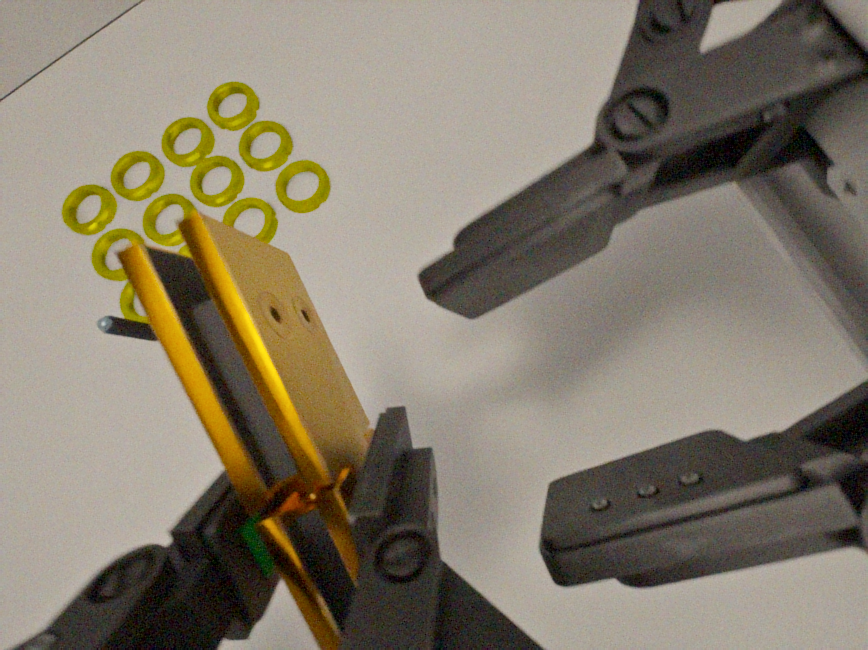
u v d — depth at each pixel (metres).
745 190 0.074
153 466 0.296
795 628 0.247
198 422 0.299
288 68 0.353
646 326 0.289
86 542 0.289
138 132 0.352
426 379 0.293
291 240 0.321
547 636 0.257
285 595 0.273
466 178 0.320
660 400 0.278
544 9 0.345
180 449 0.296
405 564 0.050
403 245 0.314
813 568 0.253
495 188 0.317
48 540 0.291
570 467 0.275
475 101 0.333
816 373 0.274
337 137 0.336
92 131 0.356
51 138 0.358
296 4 0.365
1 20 0.329
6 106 0.369
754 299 0.287
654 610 0.255
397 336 0.300
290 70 0.352
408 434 0.094
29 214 0.344
